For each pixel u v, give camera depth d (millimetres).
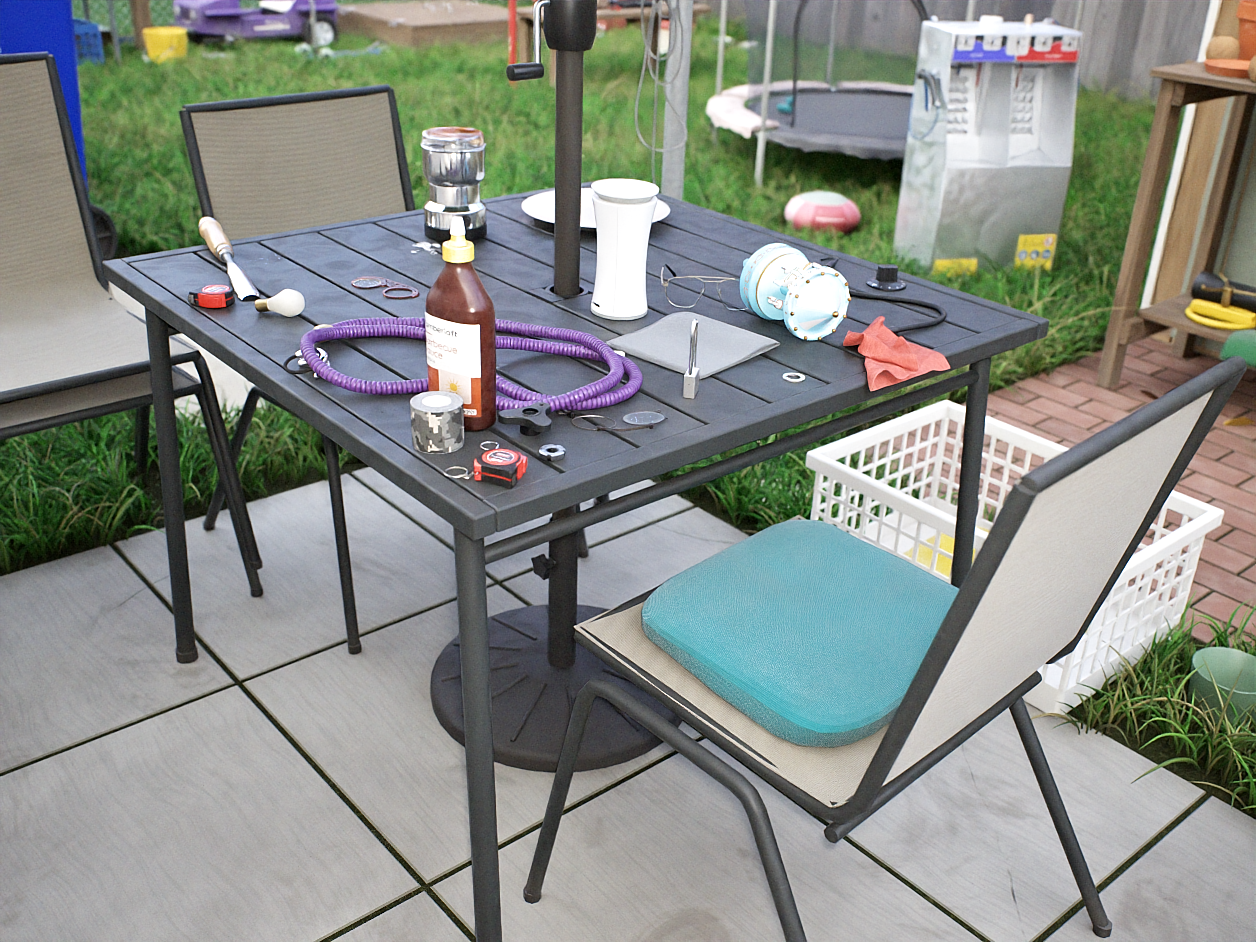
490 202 2277
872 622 1523
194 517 2658
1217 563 2646
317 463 2845
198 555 2516
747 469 2761
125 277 1822
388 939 1661
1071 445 3156
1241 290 3421
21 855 1770
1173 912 1758
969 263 3919
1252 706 2095
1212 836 1900
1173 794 1982
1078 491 1161
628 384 1494
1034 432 3218
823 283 1656
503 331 1680
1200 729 2122
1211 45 3205
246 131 2341
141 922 1670
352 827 1845
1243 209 3579
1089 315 3799
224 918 1682
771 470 2771
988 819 1914
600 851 1820
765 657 1446
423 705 2110
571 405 1437
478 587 1337
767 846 1357
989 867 1823
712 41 8689
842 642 1482
